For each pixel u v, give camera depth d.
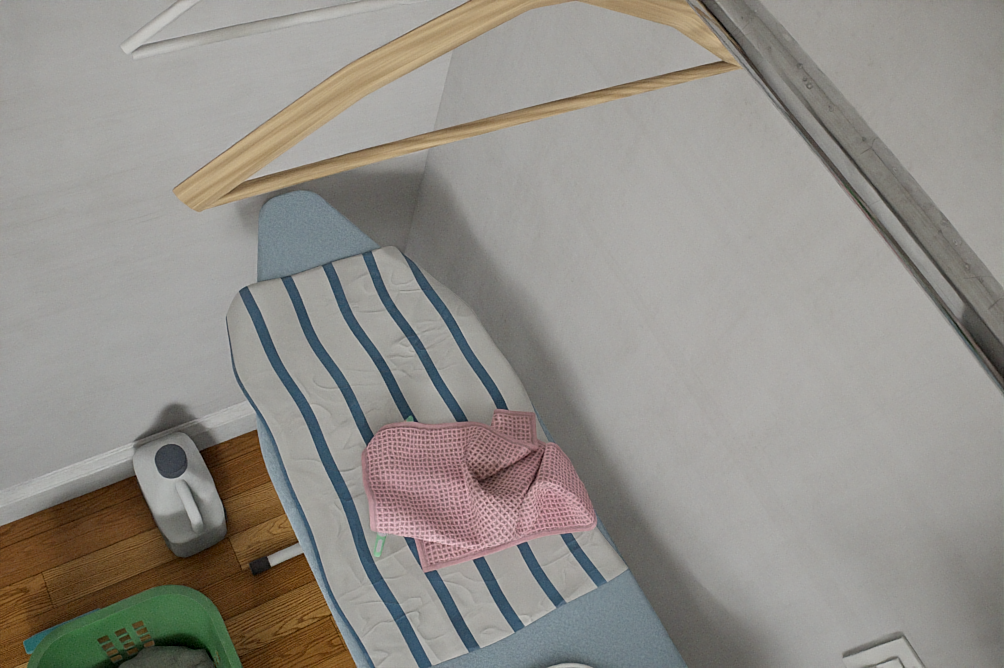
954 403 0.708
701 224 0.921
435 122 1.401
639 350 1.101
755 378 0.924
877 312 0.752
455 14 0.471
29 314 1.272
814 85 0.356
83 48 0.939
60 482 1.737
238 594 1.813
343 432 1.109
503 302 1.396
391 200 1.528
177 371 1.642
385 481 1.061
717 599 1.126
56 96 0.973
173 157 1.162
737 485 1.011
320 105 0.473
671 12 0.564
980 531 0.722
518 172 1.221
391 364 1.176
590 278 1.147
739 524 1.031
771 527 0.979
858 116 0.351
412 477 1.083
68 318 1.331
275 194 1.346
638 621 1.071
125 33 0.953
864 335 0.773
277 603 1.823
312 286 1.209
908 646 0.834
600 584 1.083
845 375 0.809
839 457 0.849
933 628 0.803
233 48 1.057
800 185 0.783
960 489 0.729
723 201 0.880
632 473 1.215
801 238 0.803
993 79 0.590
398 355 1.186
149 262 1.324
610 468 1.265
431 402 1.161
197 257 1.377
